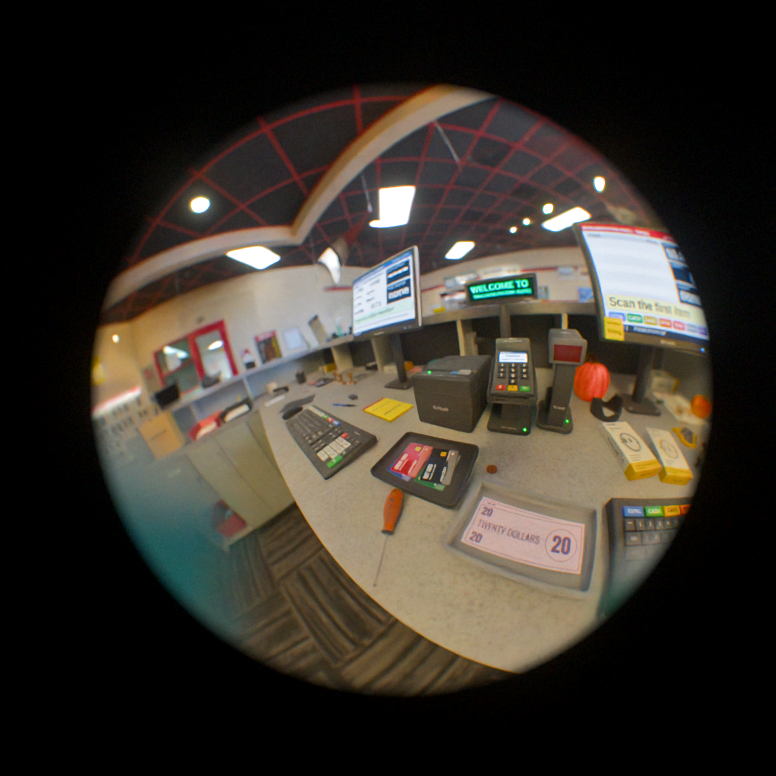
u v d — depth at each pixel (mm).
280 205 795
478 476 236
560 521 113
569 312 332
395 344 675
